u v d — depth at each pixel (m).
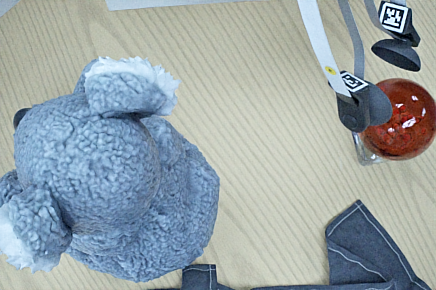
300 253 0.486
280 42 0.537
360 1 0.549
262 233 0.490
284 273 0.481
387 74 0.529
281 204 0.497
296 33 0.539
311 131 0.514
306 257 0.485
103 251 0.408
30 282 0.478
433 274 0.480
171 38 0.537
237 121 0.516
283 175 0.504
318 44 0.329
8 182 0.441
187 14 0.544
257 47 0.535
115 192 0.332
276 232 0.491
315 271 0.482
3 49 0.534
